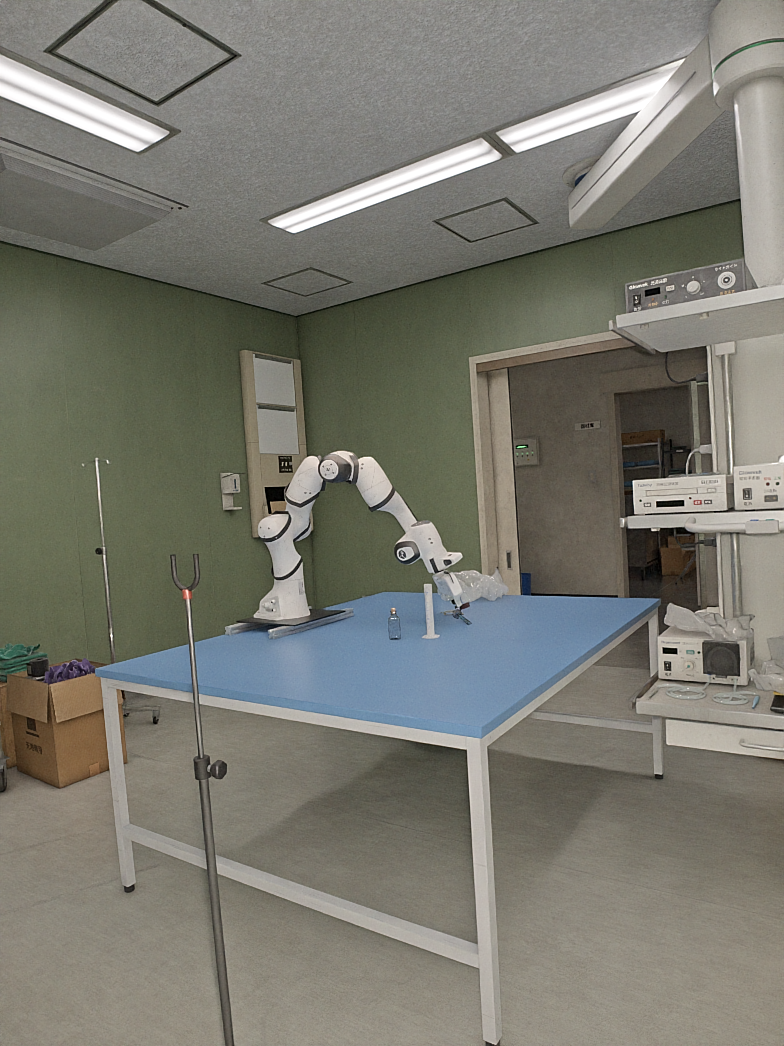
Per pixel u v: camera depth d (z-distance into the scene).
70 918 1.952
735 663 1.911
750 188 2.097
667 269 3.981
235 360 5.059
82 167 2.941
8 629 3.637
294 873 2.145
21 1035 1.491
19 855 2.345
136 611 4.303
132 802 2.751
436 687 1.630
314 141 2.885
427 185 3.361
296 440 5.518
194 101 2.524
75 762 2.989
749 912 1.774
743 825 2.235
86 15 2.014
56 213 3.218
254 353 5.140
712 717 1.749
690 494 1.795
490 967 1.371
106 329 4.179
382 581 5.322
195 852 1.888
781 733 1.676
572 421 6.765
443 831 2.359
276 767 3.043
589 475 6.703
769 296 1.605
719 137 3.031
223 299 4.976
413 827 2.403
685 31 2.274
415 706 1.493
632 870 2.027
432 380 4.939
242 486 5.084
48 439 3.856
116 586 4.192
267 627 2.585
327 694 1.631
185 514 4.644
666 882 1.949
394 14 2.126
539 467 6.996
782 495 1.663
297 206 3.505
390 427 5.175
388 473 5.216
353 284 4.894
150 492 4.417
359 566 5.439
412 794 2.676
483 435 4.788
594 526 6.717
